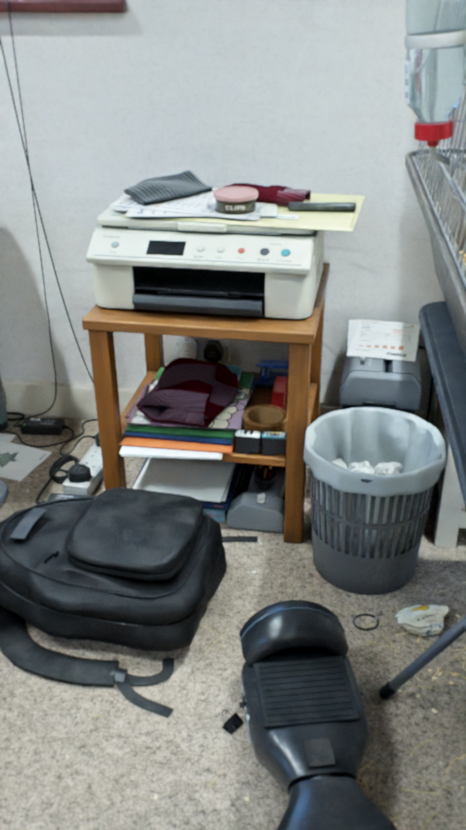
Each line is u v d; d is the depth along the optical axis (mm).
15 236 2058
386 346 1818
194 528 1510
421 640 1516
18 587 1492
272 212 1583
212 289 1582
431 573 1682
